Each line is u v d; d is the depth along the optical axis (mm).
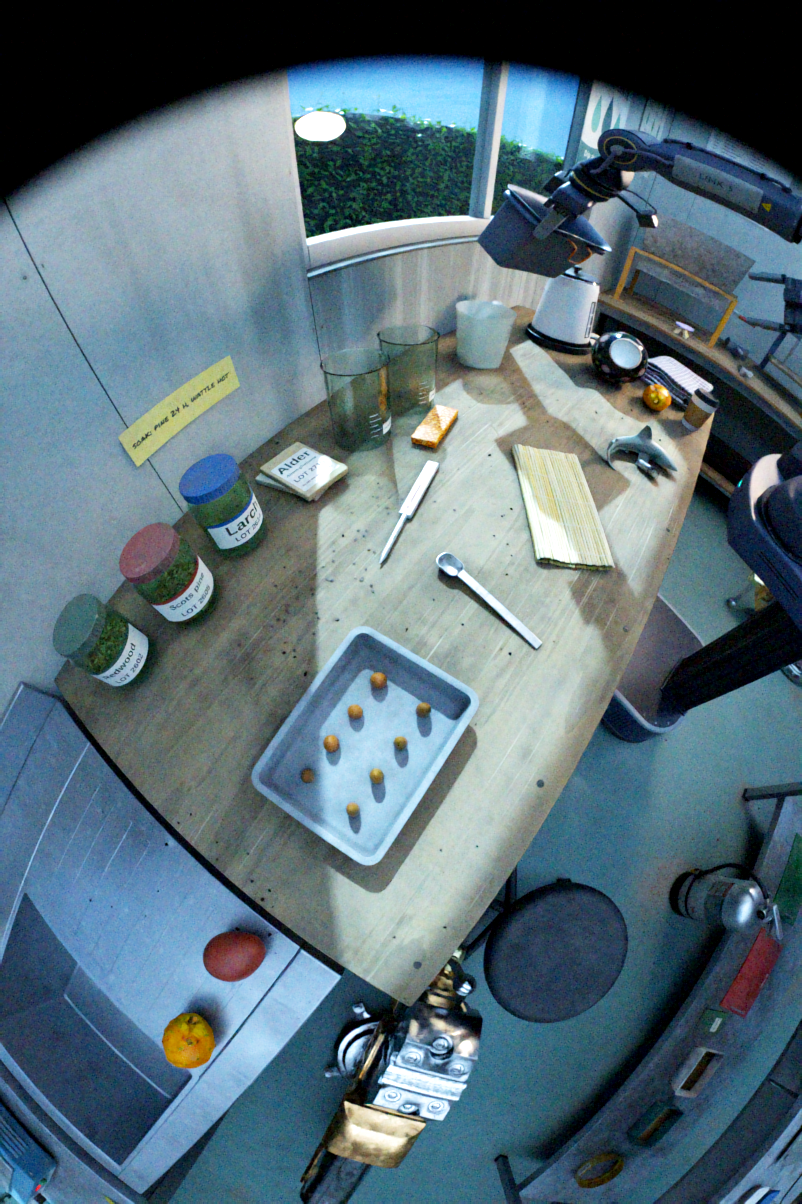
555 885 733
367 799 412
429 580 478
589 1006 650
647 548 505
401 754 424
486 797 419
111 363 237
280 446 540
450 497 512
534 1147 946
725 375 915
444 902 392
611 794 1311
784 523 396
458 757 428
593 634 467
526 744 433
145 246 137
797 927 963
